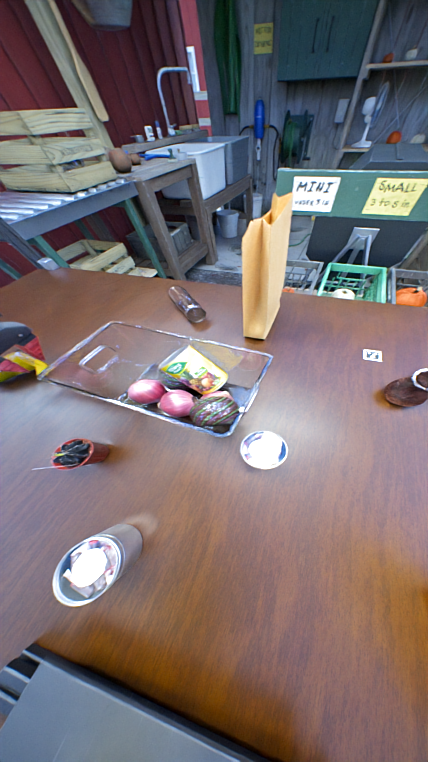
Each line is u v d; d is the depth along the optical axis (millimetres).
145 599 242
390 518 282
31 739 172
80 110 853
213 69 1970
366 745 184
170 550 268
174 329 528
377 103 1777
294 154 2366
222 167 1743
